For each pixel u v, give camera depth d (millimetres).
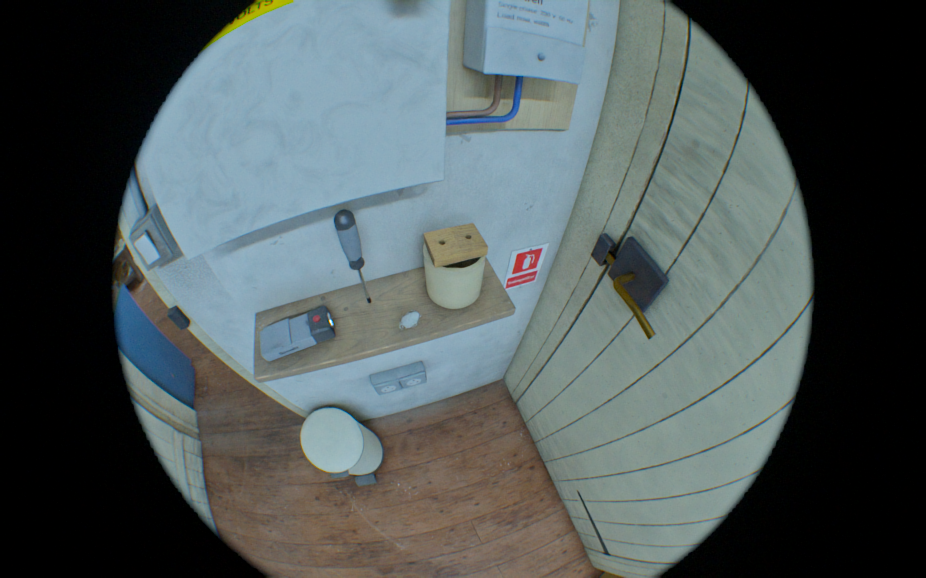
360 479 965
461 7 208
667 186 335
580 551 756
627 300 407
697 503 270
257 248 372
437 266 423
